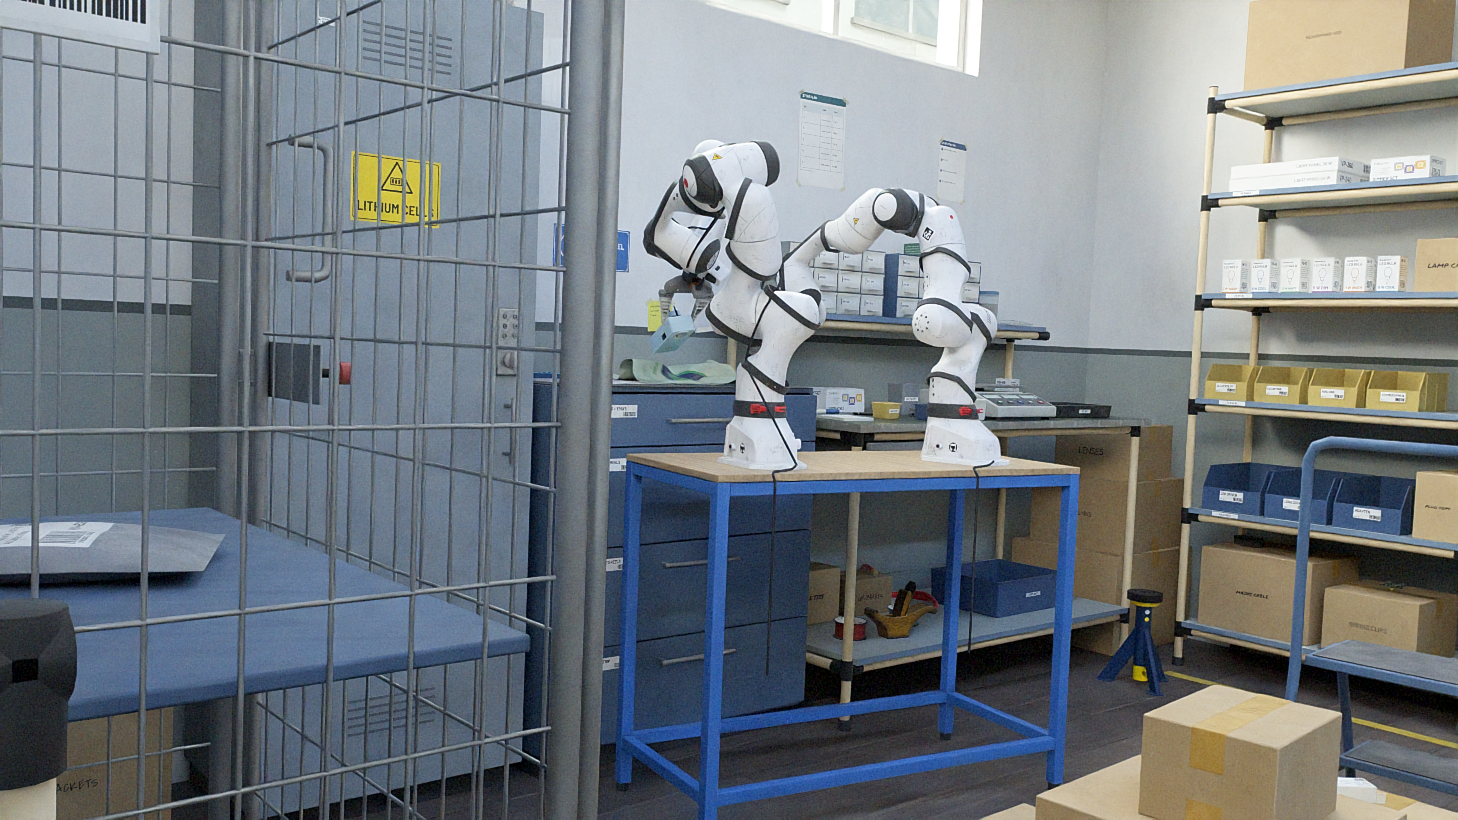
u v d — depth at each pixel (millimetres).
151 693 657
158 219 2756
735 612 3255
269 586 925
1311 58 3967
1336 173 3915
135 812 645
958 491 3331
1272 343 4501
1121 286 4972
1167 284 4817
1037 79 4750
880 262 3973
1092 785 1804
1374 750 2682
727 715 3263
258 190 1307
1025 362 4829
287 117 2441
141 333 2750
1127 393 4954
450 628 815
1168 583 4615
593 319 796
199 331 2754
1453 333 4044
